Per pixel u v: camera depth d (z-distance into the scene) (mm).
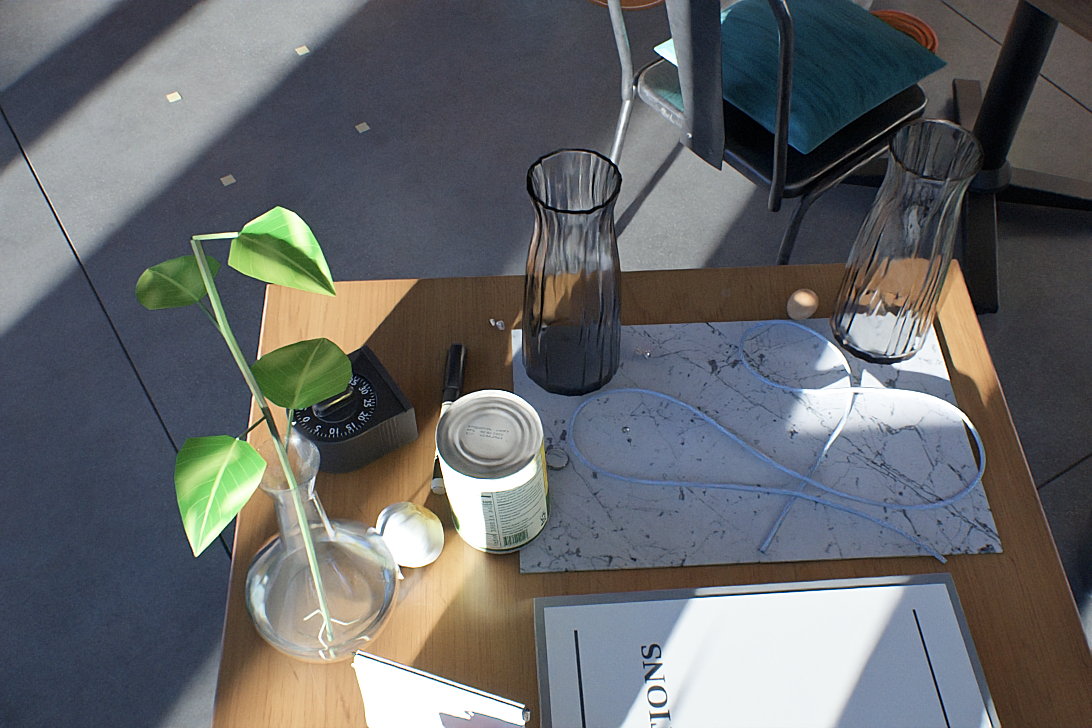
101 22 2784
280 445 734
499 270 2315
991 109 2234
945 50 2728
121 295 2274
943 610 843
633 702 798
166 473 2031
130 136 2546
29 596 1891
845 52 1863
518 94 2631
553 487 937
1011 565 899
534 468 841
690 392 994
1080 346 2203
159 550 1941
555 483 940
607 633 832
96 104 2608
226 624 869
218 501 677
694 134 1901
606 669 814
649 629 834
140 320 2236
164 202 2426
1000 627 868
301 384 767
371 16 2800
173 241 2360
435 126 2567
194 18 2794
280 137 2545
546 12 2811
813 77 1826
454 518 904
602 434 968
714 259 2333
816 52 1858
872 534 912
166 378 2154
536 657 851
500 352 1022
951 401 989
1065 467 2042
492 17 2799
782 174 1759
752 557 900
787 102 1617
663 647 825
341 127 2564
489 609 876
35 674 1812
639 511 924
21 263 2323
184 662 1824
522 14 2806
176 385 2144
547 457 954
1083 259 2335
